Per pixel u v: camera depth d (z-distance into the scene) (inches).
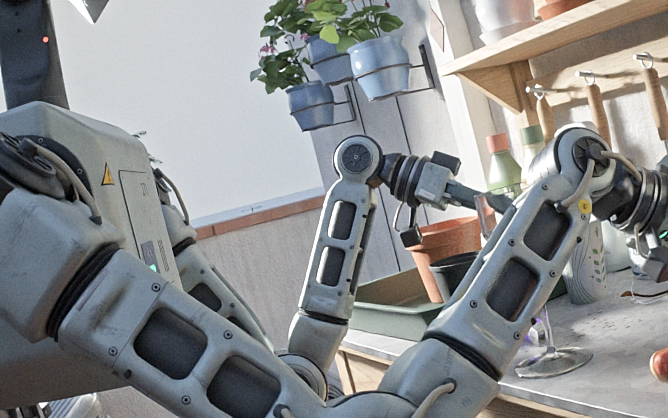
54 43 27.34
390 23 64.90
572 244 22.08
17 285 17.31
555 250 22.59
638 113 45.39
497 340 20.42
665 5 36.86
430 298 46.79
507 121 59.32
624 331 29.68
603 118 44.12
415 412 18.38
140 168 29.53
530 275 21.78
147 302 18.08
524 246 21.66
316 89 81.32
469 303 20.69
